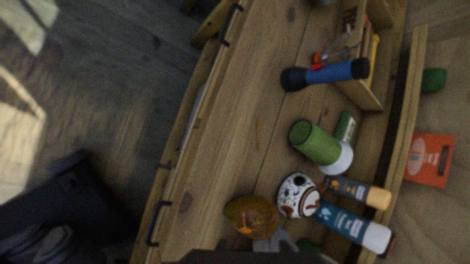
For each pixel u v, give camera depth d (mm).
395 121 509
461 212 322
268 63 326
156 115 1038
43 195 643
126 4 862
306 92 396
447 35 440
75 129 817
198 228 289
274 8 318
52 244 399
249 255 107
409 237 380
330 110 462
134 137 985
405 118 409
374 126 544
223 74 289
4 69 633
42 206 643
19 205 599
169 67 1042
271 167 364
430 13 490
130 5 873
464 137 353
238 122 306
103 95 872
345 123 469
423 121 434
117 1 835
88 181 728
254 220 255
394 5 580
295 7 348
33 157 722
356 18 391
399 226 406
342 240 508
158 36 981
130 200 1007
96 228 758
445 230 332
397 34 549
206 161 282
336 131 481
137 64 944
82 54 791
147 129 1020
